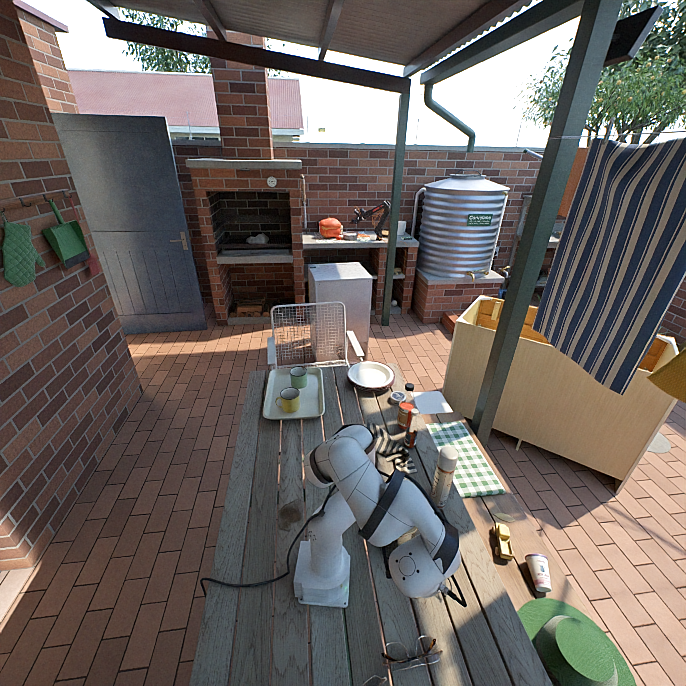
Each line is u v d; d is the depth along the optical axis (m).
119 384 2.446
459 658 0.783
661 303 0.929
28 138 1.709
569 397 1.968
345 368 1.825
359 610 0.862
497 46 1.848
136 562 1.644
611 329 1.072
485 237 3.569
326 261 4.364
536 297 4.804
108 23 2.455
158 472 2.103
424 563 0.558
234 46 2.602
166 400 2.707
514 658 0.784
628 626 1.451
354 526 1.055
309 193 3.950
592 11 1.044
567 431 2.051
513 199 4.278
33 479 1.641
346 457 0.608
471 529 1.053
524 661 0.780
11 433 1.530
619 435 1.892
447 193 3.442
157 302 3.536
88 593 1.526
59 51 3.088
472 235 3.533
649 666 1.338
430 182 4.057
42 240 1.771
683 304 3.430
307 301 4.387
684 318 3.426
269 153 3.300
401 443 1.360
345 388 1.671
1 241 1.525
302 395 1.611
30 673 1.292
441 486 1.061
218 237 3.609
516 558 1.257
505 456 2.259
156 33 2.512
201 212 3.268
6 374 1.519
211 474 2.096
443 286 3.793
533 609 1.113
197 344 3.492
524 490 2.032
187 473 2.100
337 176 3.900
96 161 2.879
